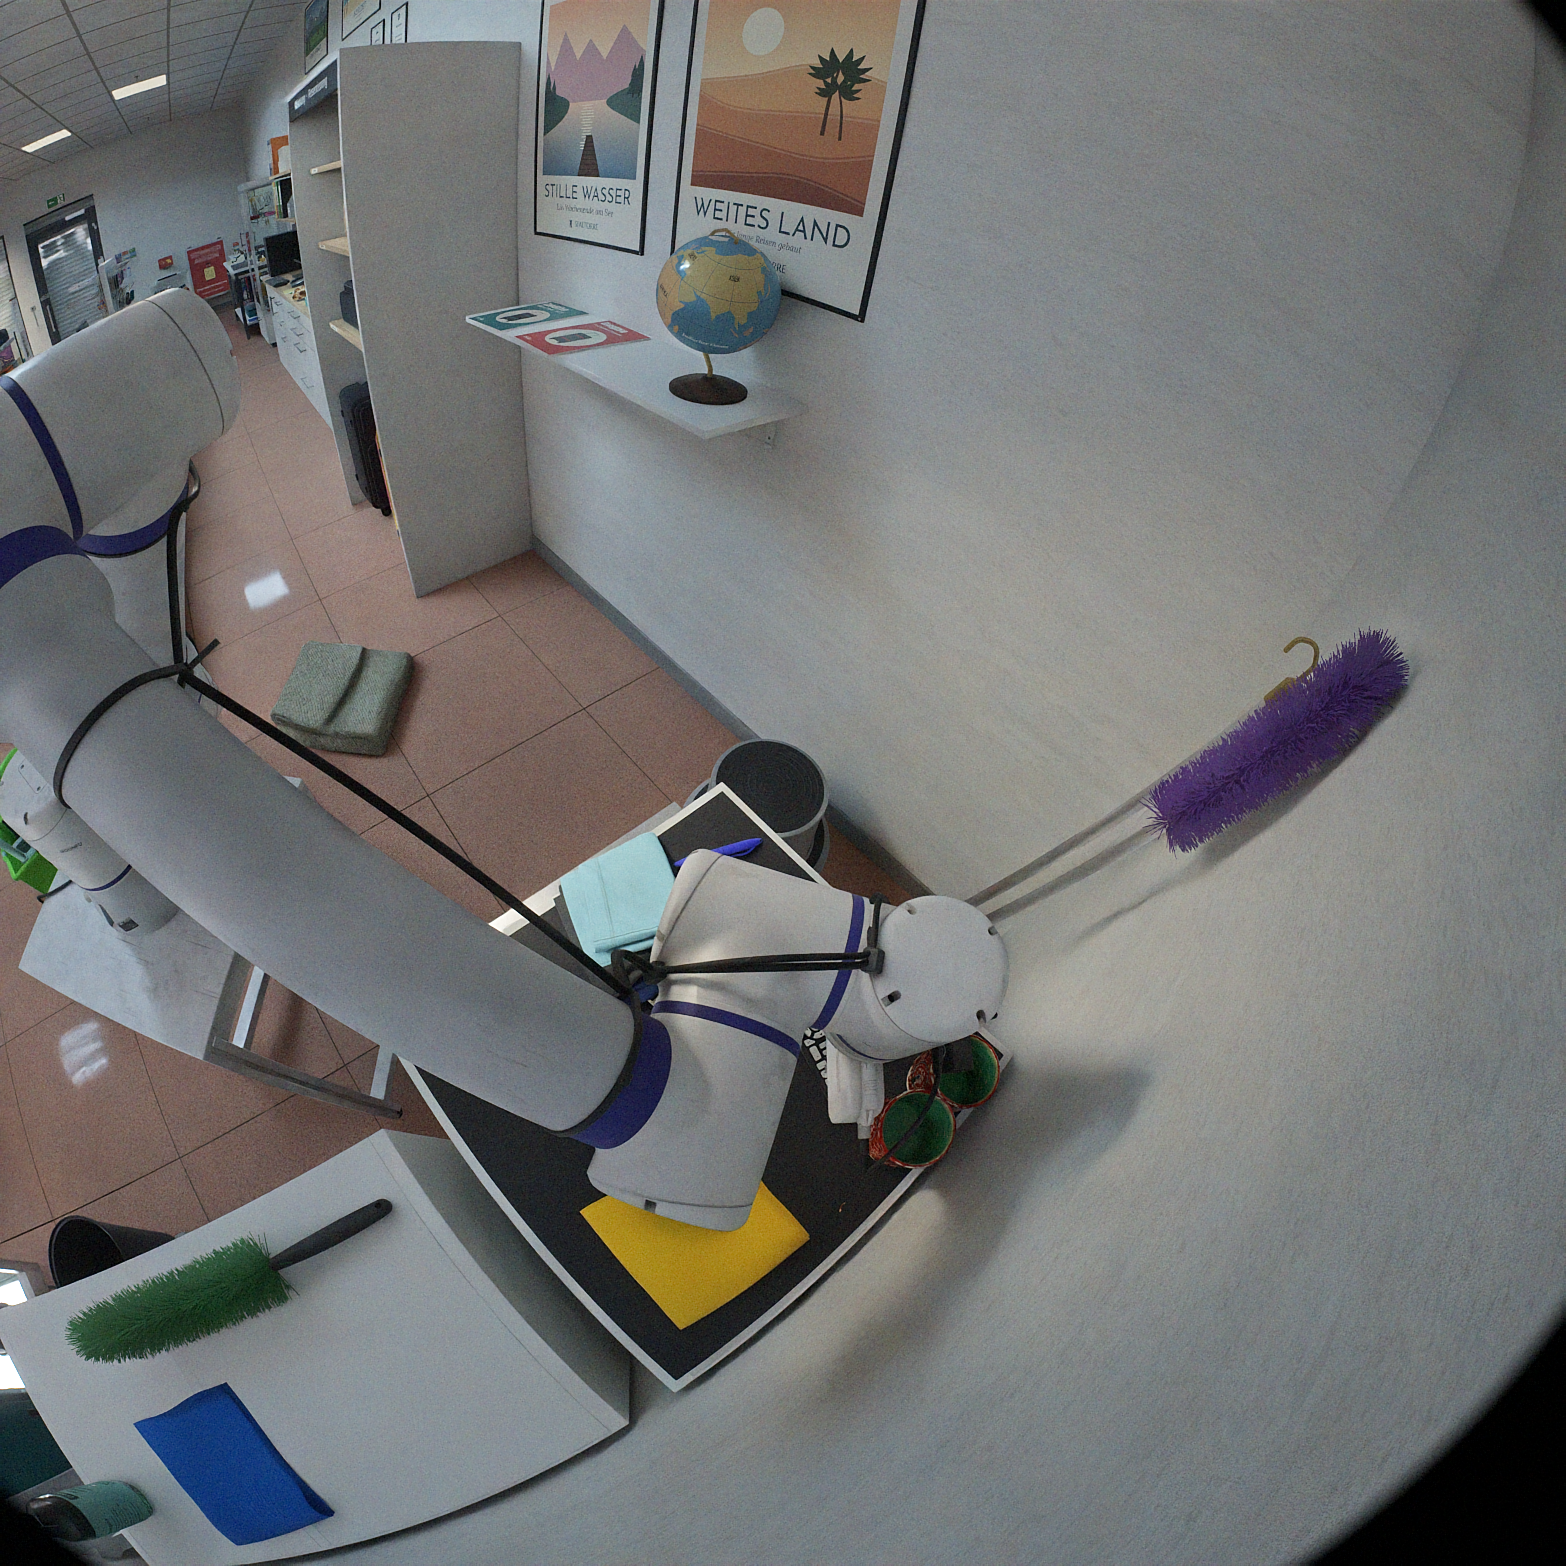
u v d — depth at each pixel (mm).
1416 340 360
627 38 995
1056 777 1182
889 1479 132
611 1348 499
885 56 693
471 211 1558
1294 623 681
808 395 1243
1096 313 728
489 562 2577
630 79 1070
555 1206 490
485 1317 390
